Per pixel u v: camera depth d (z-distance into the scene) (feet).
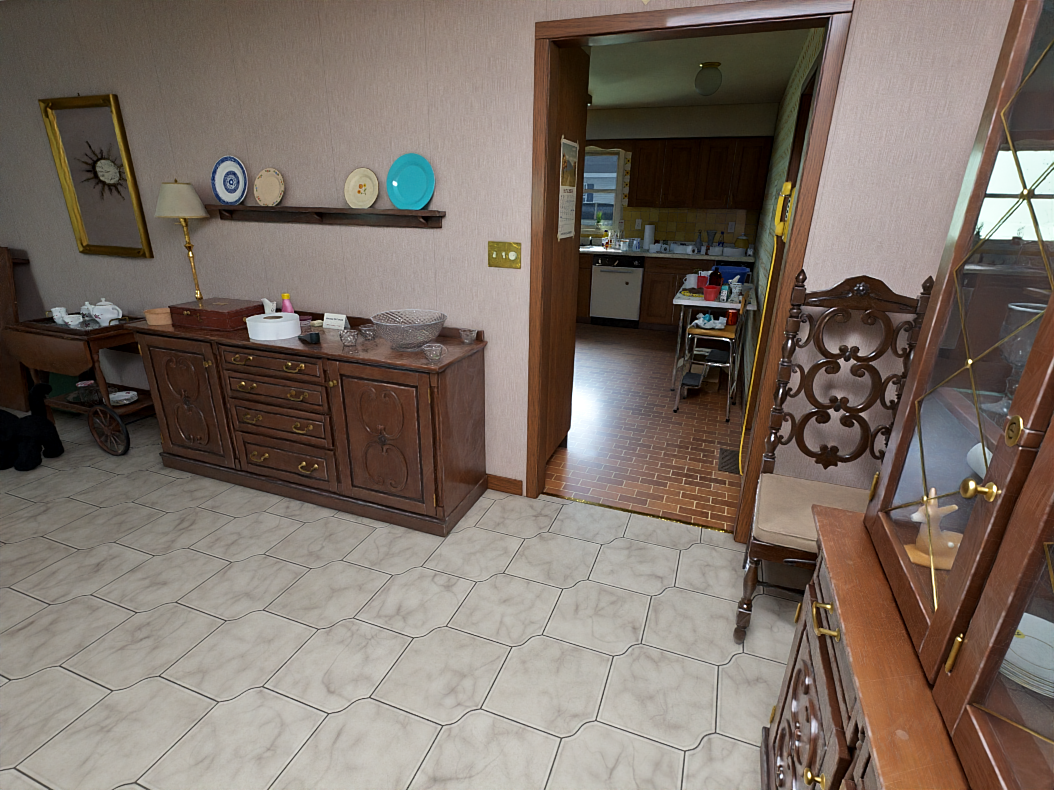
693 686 5.551
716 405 13.307
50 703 5.238
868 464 6.957
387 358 7.263
